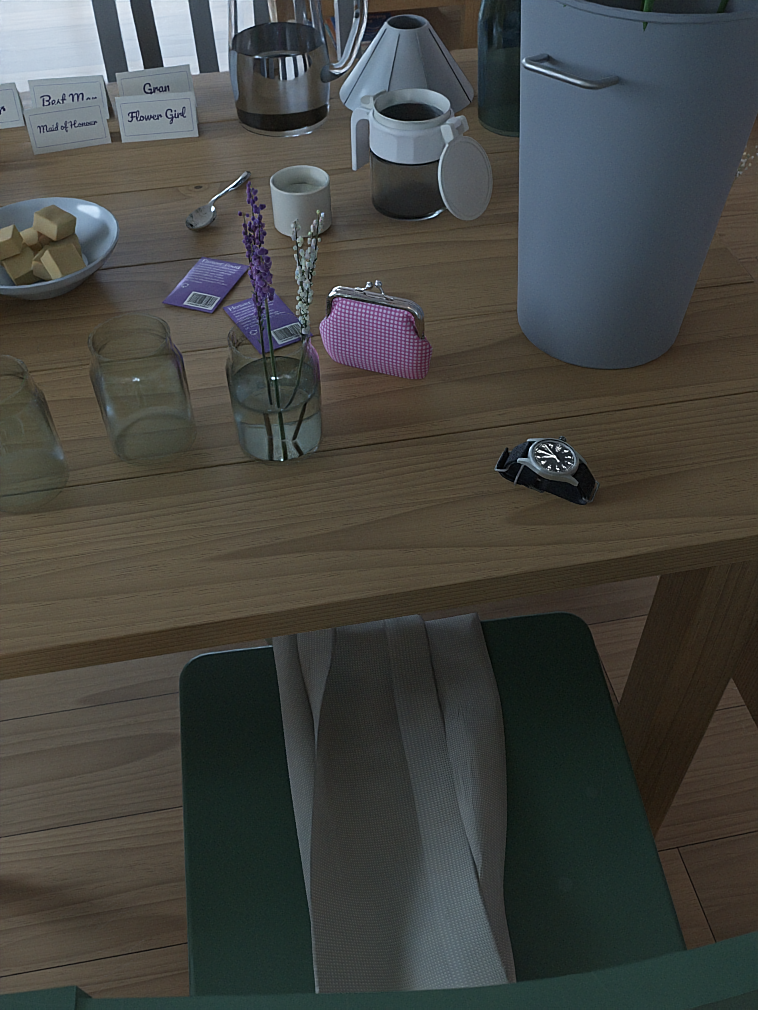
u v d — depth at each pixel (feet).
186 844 2.760
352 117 3.219
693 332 2.794
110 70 4.801
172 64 10.203
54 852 4.273
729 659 2.993
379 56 3.741
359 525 2.296
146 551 2.250
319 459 2.453
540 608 5.164
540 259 2.526
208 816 2.814
